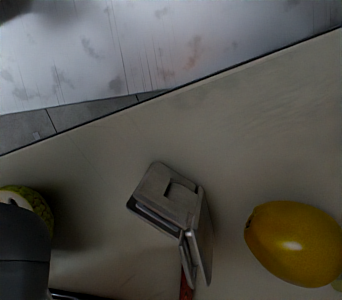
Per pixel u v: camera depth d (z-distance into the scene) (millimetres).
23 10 402
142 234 377
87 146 355
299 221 270
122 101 1268
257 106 307
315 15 344
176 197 292
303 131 306
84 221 386
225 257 365
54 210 390
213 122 320
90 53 403
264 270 361
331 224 275
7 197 337
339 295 352
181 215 267
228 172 333
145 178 291
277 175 324
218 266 370
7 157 379
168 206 268
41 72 423
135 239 381
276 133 311
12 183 389
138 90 406
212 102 314
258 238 283
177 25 373
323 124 301
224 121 317
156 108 326
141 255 386
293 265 262
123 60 398
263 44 362
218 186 340
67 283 422
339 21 342
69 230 395
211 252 311
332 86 289
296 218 273
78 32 398
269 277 362
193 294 389
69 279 419
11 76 433
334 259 258
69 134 354
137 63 396
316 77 289
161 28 378
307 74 290
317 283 263
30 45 415
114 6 380
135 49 391
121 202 368
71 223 391
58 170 371
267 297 371
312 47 283
